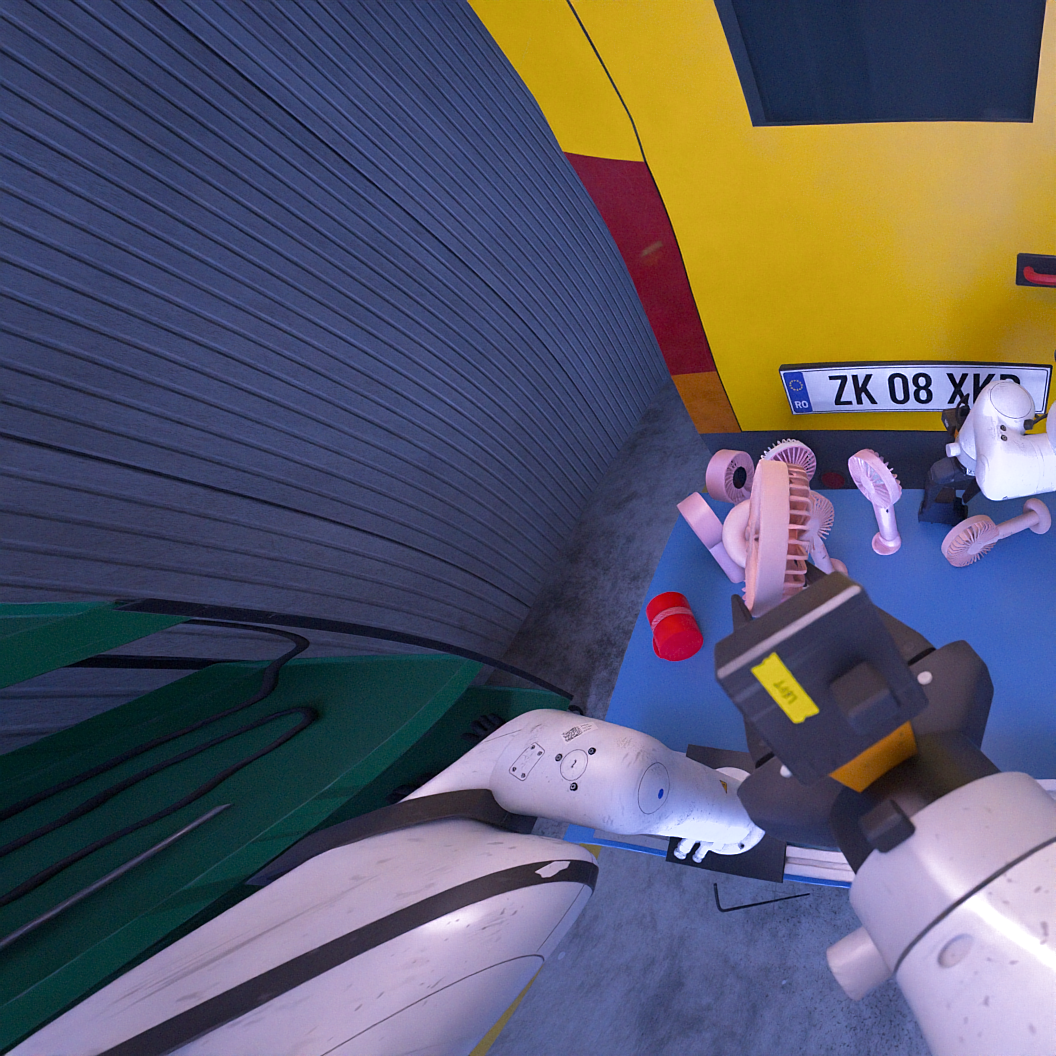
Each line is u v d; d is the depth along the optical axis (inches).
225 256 44.39
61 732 37.17
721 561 30.71
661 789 14.03
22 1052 9.36
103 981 40.28
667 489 79.86
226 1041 8.91
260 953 9.55
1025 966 3.34
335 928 9.62
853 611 4.48
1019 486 21.74
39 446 39.23
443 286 54.03
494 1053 38.23
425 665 40.39
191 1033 8.93
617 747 13.11
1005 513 36.44
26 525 38.92
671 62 19.05
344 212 49.41
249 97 47.56
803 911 43.82
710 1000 38.60
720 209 23.65
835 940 42.15
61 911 31.58
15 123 41.12
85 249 41.17
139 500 40.79
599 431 80.29
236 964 9.50
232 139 46.25
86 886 32.87
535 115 66.19
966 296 29.09
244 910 10.13
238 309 44.19
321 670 40.49
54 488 39.36
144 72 44.67
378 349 49.21
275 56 49.36
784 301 29.44
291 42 50.34
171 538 41.40
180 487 41.65
